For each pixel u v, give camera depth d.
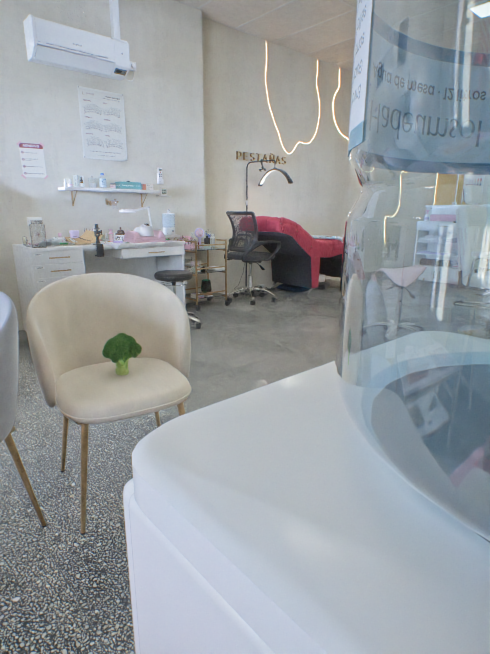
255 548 0.133
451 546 0.127
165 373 1.601
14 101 3.444
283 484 0.161
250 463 0.175
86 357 1.719
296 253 5.343
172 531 0.164
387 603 0.113
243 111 5.084
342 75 6.084
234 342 3.504
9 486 1.664
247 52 4.953
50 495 1.613
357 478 0.163
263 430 0.201
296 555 0.129
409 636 0.105
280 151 5.600
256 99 5.174
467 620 0.108
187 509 0.155
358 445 0.181
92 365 1.690
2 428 1.203
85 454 1.392
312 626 0.112
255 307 4.782
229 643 0.145
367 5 0.137
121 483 1.686
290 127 5.630
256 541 0.135
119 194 4.171
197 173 4.702
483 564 0.120
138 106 4.118
